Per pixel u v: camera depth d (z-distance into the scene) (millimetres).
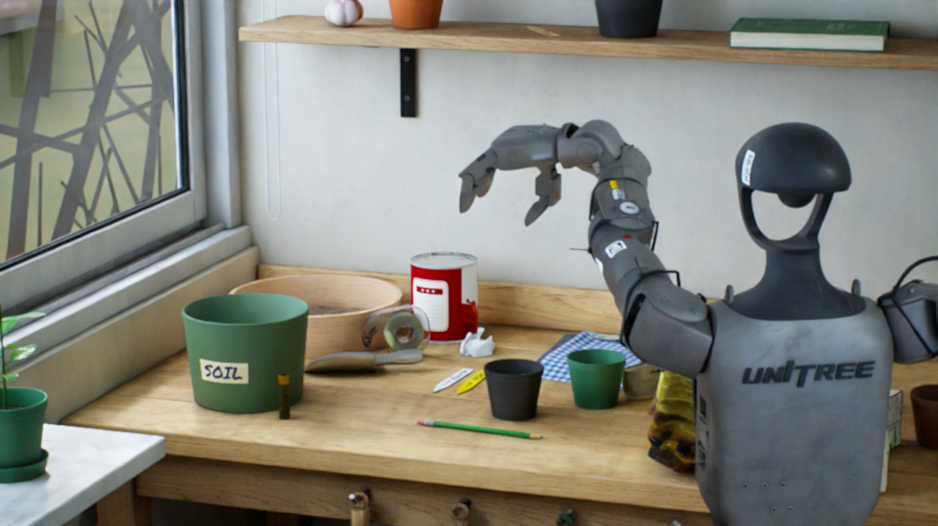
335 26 3196
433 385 3012
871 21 3036
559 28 3162
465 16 3254
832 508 2384
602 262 2465
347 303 3382
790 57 2933
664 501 2611
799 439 2353
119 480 2397
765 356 2324
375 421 2852
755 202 3174
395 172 3346
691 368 2354
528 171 3276
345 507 2803
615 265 2436
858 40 2917
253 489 2841
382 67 3315
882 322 2362
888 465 2668
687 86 3168
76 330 2930
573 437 2783
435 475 2702
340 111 3353
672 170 3203
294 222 3421
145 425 2839
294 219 3420
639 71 3186
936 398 2776
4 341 2775
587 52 3024
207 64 3364
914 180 3091
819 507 2381
